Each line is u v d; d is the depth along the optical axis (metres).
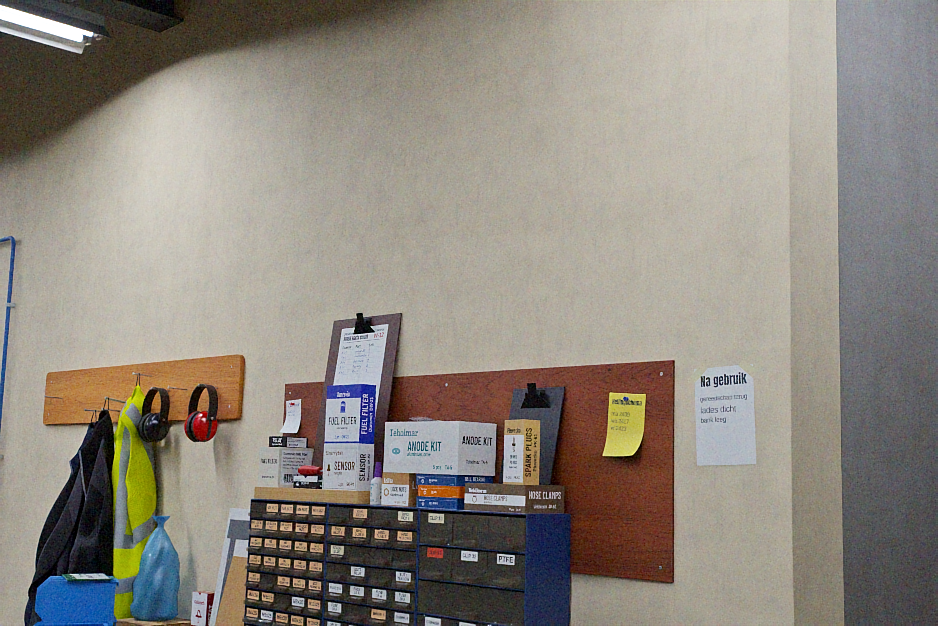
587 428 2.828
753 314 2.548
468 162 3.244
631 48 2.875
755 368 2.529
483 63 3.245
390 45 3.546
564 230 2.964
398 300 3.389
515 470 2.791
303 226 3.760
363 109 3.606
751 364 2.536
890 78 2.876
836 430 2.577
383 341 3.393
